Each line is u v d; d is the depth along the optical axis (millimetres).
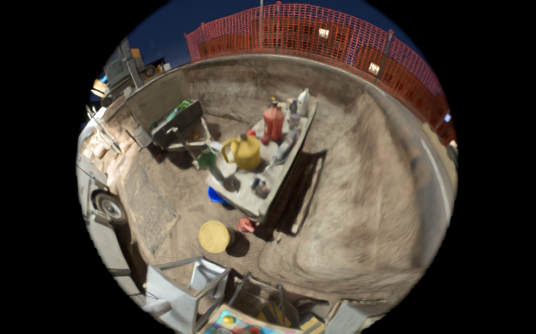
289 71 1447
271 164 716
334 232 655
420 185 185
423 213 129
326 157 1443
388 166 455
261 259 977
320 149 1744
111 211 618
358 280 467
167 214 1191
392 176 395
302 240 830
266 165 754
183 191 1429
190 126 1550
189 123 1523
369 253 294
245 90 2057
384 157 523
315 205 1006
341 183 920
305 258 677
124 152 1845
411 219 182
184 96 1430
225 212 1318
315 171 1445
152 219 1092
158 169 1615
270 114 713
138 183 1387
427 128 355
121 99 1278
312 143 1910
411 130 295
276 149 835
